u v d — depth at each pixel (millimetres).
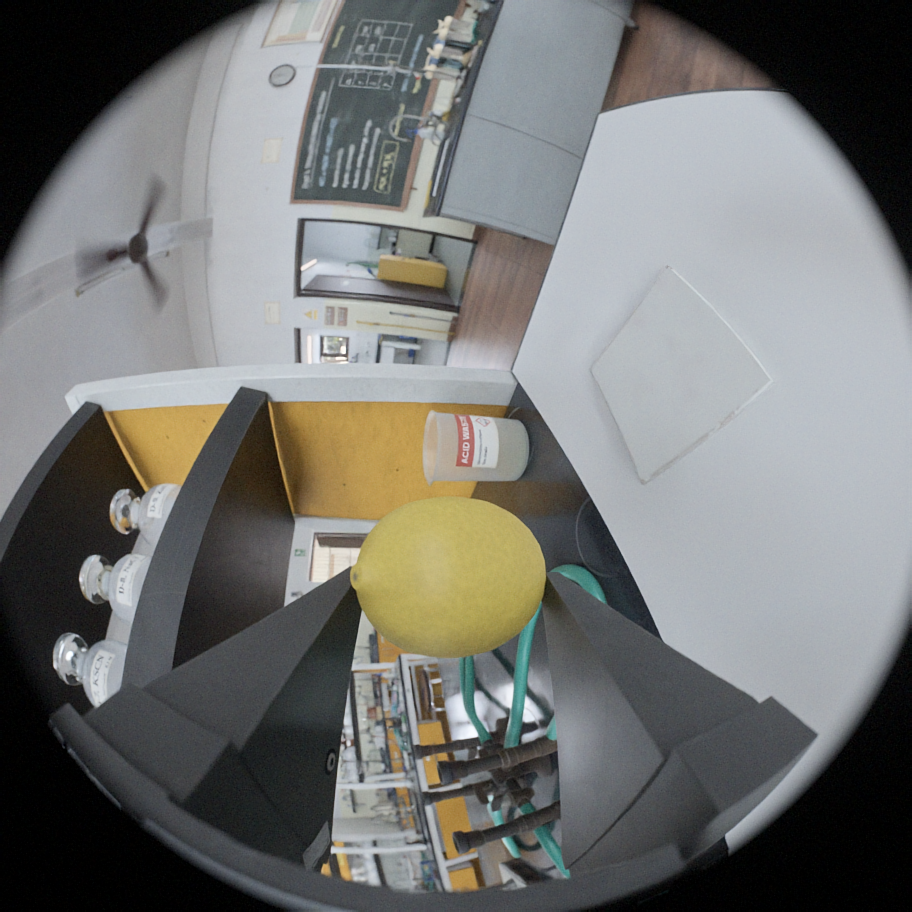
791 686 61
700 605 138
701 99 76
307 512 534
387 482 515
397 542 73
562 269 300
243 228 2326
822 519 74
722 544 132
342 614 74
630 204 188
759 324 108
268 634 53
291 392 356
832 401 71
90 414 248
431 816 946
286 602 4456
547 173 1128
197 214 1968
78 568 199
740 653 101
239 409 302
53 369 872
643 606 184
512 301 2197
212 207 2018
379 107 1760
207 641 167
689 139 107
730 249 115
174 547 168
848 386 61
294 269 2856
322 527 561
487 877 237
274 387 345
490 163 1077
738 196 94
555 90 775
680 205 141
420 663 2035
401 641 68
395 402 408
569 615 71
